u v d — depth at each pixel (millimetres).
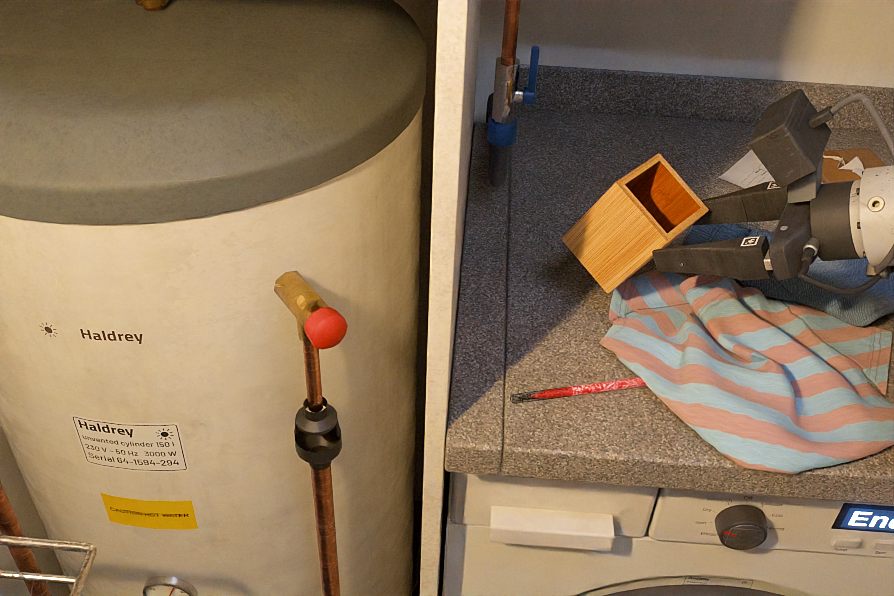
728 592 924
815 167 669
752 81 1178
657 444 758
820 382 791
